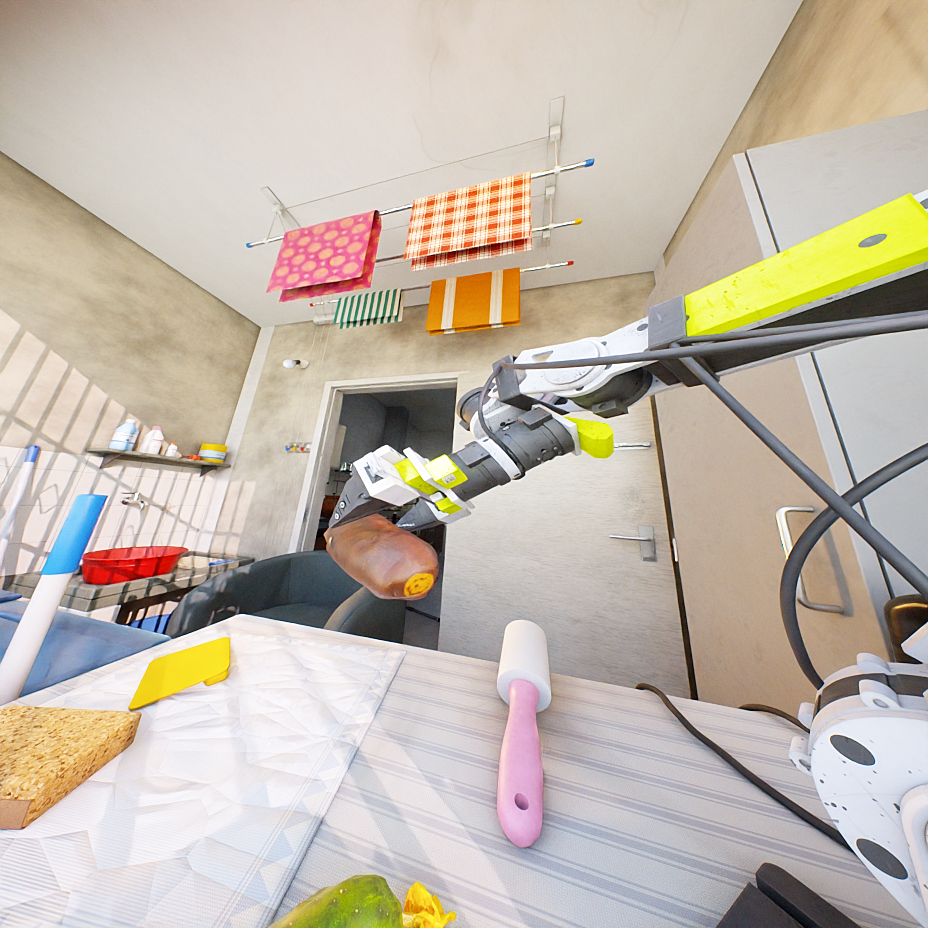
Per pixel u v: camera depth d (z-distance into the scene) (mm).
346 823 181
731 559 547
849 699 109
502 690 292
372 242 1106
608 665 974
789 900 149
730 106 921
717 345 93
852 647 346
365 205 1287
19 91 965
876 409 375
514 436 252
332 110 975
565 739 255
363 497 202
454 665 362
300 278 1058
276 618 1214
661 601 962
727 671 558
